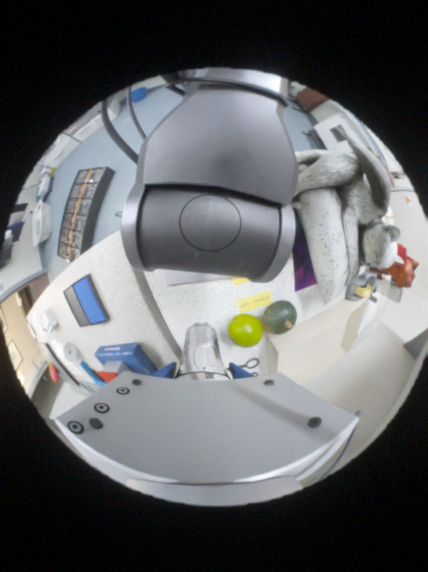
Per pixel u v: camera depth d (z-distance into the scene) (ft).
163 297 0.767
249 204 0.176
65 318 0.722
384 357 0.646
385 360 0.595
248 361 1.006
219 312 0.839
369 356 0.884
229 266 0.223
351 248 0.454
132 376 0.217
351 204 0.335
